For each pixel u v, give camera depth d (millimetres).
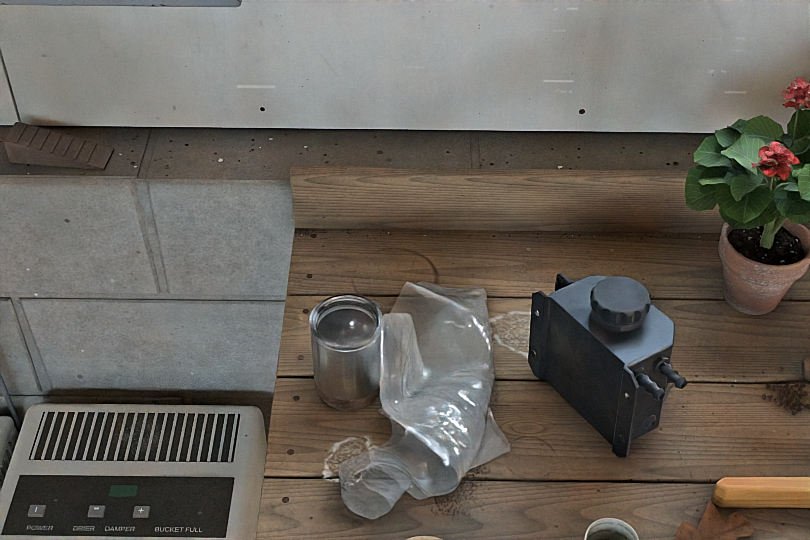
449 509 1086
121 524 1439
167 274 1474
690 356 1231
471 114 1414
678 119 1415
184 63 1366
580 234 1374
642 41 1338
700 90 1385
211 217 1404
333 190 1335
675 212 1353
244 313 1522
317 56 1357
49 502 1463
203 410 1576
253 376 1612
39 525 1437
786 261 1225
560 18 1317
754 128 1161
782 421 1166
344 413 1171
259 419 1574
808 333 1256
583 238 1369
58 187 1373
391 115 1416
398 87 1387
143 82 1386
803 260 1208
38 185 1371
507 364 1221
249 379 1617
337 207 1353
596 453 1135
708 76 1371
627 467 1123
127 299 1511
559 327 1134
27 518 1445
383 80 1380
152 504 1461
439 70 1369
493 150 1409
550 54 1352
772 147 1068
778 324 1266
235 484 1486
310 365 1218
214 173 1373
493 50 1349
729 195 1143
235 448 1529
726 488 1068
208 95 1398
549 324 1149
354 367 1120
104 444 1532
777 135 1160
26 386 1633
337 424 1160
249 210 1396
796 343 1245
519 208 1351
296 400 1183
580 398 1150
